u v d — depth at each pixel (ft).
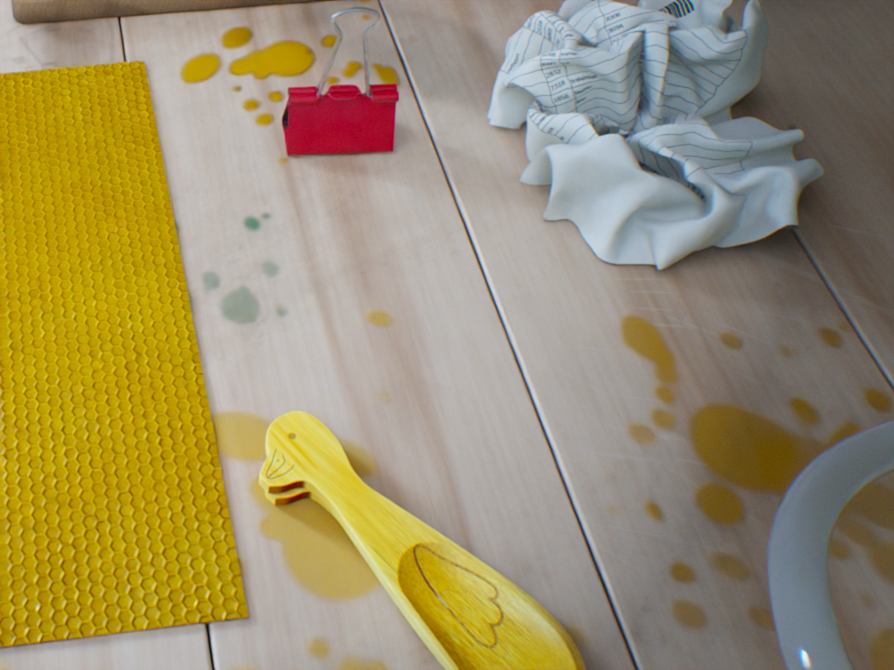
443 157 1.871
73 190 1.830
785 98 1.942
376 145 1.863
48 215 1.796
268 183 1.840
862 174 1.825
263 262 1.734
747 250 1.729
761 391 1.569
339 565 1.415
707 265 1.712
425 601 1.352
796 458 1.500
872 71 1.981
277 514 1.462
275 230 1.775
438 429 1.540
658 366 1.598
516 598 1.343
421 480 1.491
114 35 2.087
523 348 1.622
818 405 1.553
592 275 1.704
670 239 1.670
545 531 1.442
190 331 1.645
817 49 2.021
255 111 1.949
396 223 1.779
